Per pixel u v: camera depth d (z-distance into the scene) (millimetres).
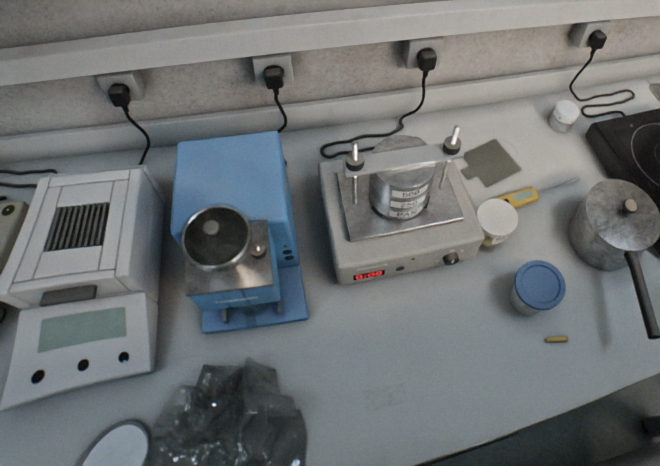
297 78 915
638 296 642
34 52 674
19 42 681
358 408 587
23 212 708
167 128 895
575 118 1013
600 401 1281
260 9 780
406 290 742
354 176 686
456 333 686
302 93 948
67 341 569
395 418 579
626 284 756
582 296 739
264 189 658
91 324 583
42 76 695
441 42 880
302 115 968
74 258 578
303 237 805
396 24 827
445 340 676
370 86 984
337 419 573
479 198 897
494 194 906
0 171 812
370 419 576
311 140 982
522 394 611
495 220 766
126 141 890
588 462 1159
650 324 597
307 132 999
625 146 939
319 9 812
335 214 743
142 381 582
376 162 676
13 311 635
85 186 673
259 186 661
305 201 865
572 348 667
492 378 630
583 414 1252
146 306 613
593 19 954
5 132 806
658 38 1141
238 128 947
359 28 812
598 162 981
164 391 576
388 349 660
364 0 824
